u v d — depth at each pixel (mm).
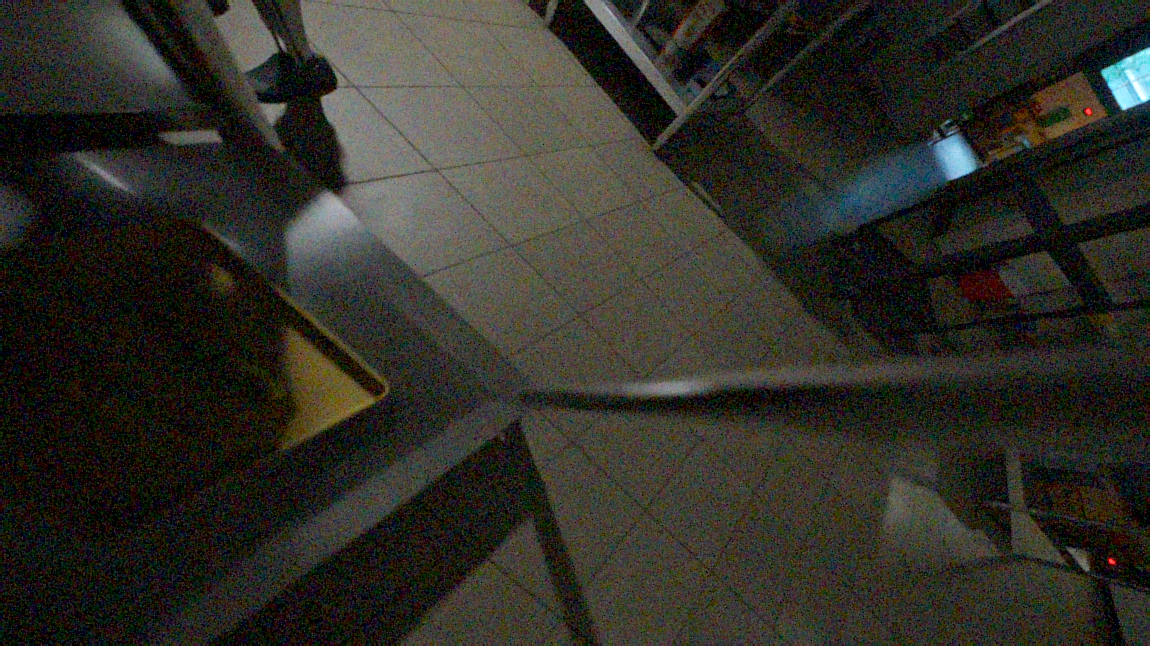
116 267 320
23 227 302
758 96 1252
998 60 3342
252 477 324
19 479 249
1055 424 77
